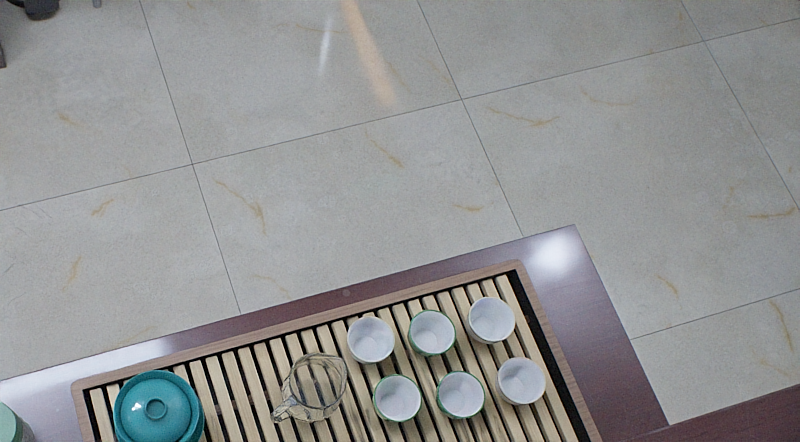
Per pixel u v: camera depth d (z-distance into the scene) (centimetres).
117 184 186.6
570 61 206.1
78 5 202.0
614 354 98.1
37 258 179.5
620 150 198.4
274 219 186.3
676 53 209.0
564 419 89.3
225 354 89.3
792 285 189.3
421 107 198.7
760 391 180.2
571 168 195.8
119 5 202.8
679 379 179.9
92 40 198.9
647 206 193.7
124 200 185.4
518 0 211.3
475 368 90.6
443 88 200.9
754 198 196.4
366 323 88.6
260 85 197.8
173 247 182.4
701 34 211.5
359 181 190.9
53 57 196.6
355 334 89.4
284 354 89.7
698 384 179.8
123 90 194.9
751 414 47.4
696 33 211.5
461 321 97.3
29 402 91.7
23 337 173.4
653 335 183.0
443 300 93.0
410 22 206.8
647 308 185.0
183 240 183.1
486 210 190.6
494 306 90.4
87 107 192.7
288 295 180.5
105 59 197.4
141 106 193.8
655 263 188.9
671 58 208.4
